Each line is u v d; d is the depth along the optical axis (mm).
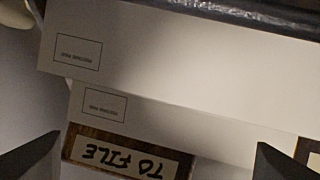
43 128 730
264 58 451
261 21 294
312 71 442
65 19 495
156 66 476
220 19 301
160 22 472
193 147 523
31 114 736
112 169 541
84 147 550
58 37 498
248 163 510
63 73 499
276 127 453
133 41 480
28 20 624
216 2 299
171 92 474
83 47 492
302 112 446
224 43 459
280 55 448
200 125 520
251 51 454
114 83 487
